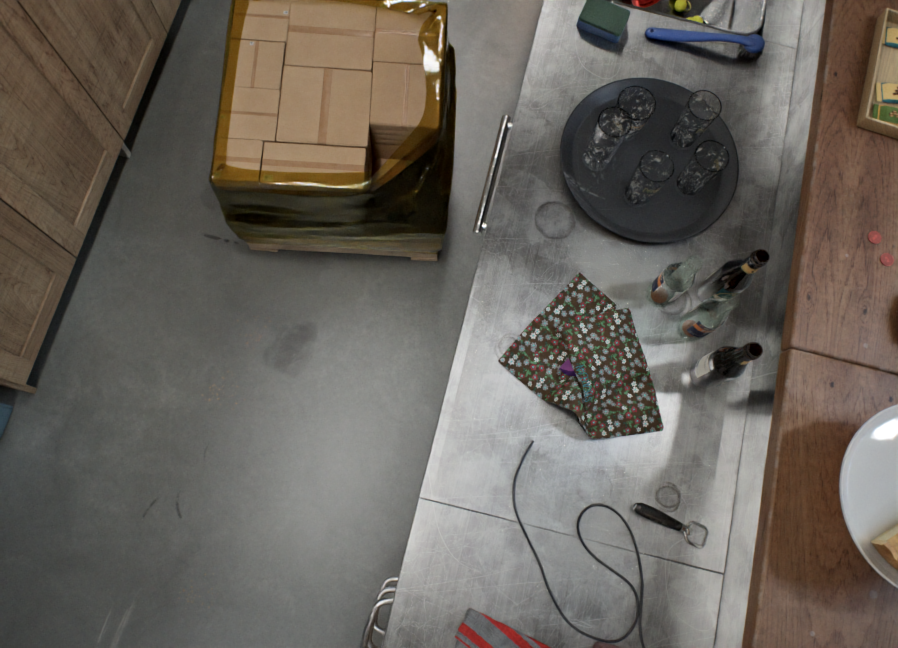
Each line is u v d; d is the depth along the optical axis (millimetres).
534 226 1417
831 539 1125
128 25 2154
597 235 1421
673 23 1554
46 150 1915
